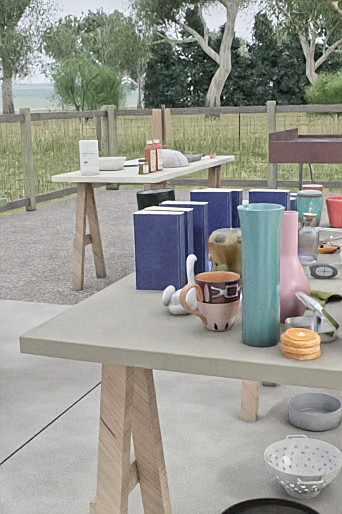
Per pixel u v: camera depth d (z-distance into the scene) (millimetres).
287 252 1318
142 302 1510
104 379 1503
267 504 1871
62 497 2133
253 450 2401
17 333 3746
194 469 2285
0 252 5916
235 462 2323
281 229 1317
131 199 9074
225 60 41120
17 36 49064
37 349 1296
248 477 2224
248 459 2340
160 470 1703
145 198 1747
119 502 1487
